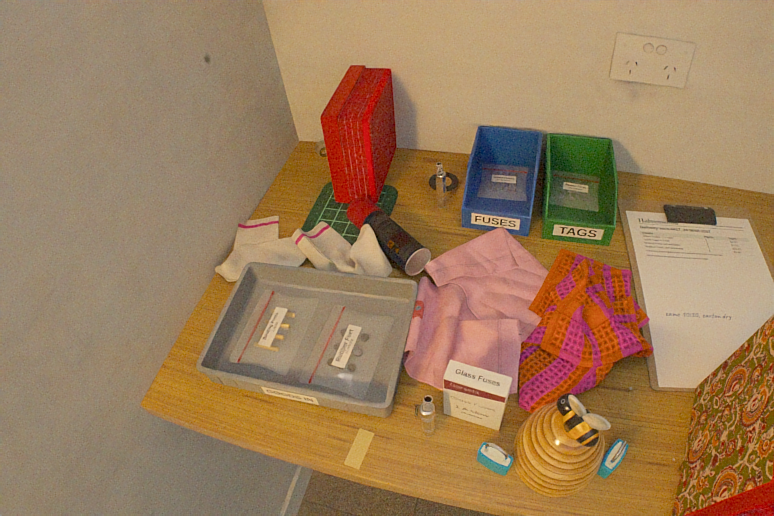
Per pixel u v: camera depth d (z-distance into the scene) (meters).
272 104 0.814
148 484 0.607
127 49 0.484
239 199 0.762
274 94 0.815
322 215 0.773
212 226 0.701
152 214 0.573
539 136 0.730
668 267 0.619
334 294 0.662
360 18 0.707
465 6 0.646
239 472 0.863
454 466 0.490
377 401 0.549
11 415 0.393
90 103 0.451
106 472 0.526
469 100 0.762
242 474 0.875
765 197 0.686
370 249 0.669
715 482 0.358
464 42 0.689
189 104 0.607
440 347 0.566
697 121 0.655
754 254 0.610
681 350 0.534
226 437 0.546
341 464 0.507
